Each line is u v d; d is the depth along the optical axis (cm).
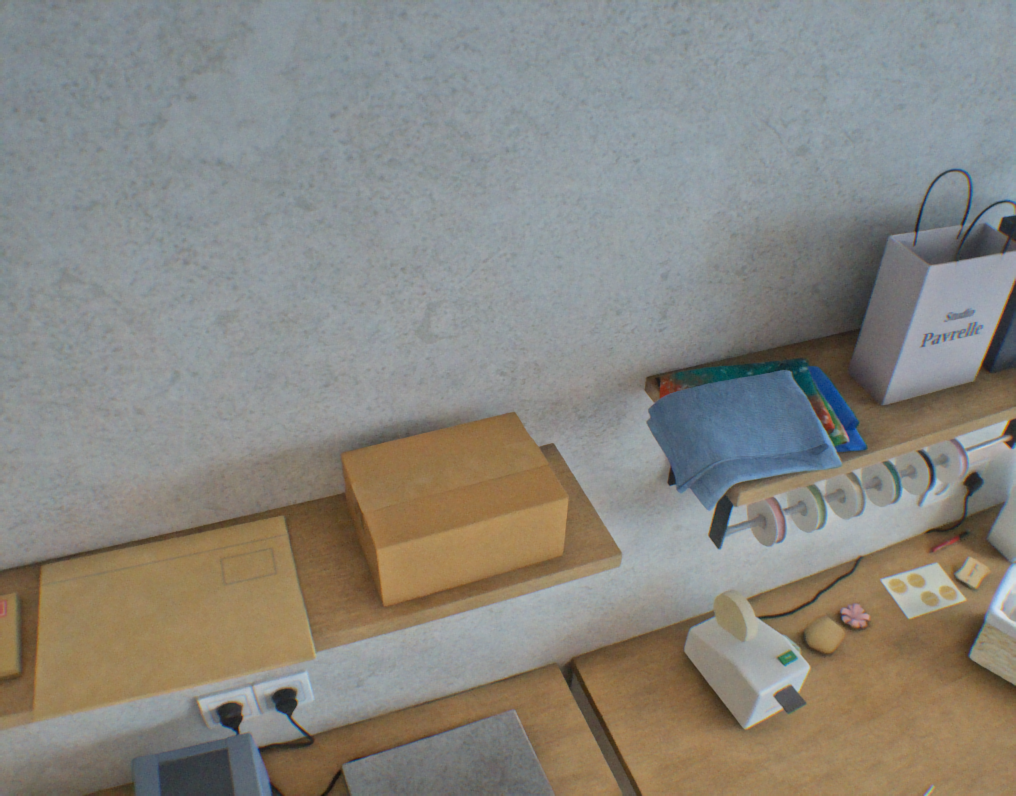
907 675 151.3
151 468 97.4
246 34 73.3
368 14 76.2
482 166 90.0
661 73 90.8
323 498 109.3
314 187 84.6
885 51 99.3
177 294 85.9
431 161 87.6
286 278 89.5
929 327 107.4
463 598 97.7
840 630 154.0
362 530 97.4
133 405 91.6
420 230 92.0
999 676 150.6
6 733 114.9
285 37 74.8
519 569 101.3
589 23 84.4
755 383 111.6
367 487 97.1
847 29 95.5
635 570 145.3
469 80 83.7
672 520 140.5
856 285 122.8
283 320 92.4
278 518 105.4
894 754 138.7
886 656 154.7
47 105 70.4
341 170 84.6
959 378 117.1
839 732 142.4
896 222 118.1
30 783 123.4
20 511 94.0
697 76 92.5
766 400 109.6
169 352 89.5
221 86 75.3
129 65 71.1
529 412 113.9
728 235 108.1
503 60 83.7
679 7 86.7
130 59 70.8
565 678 158.9
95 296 82.6
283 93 77.8
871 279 123.3
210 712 126.7
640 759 138.8
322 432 103.4
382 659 134.9
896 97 104.3
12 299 79.4
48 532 97.2
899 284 106.1
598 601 146.9
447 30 79.8
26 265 78.0
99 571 97.6
